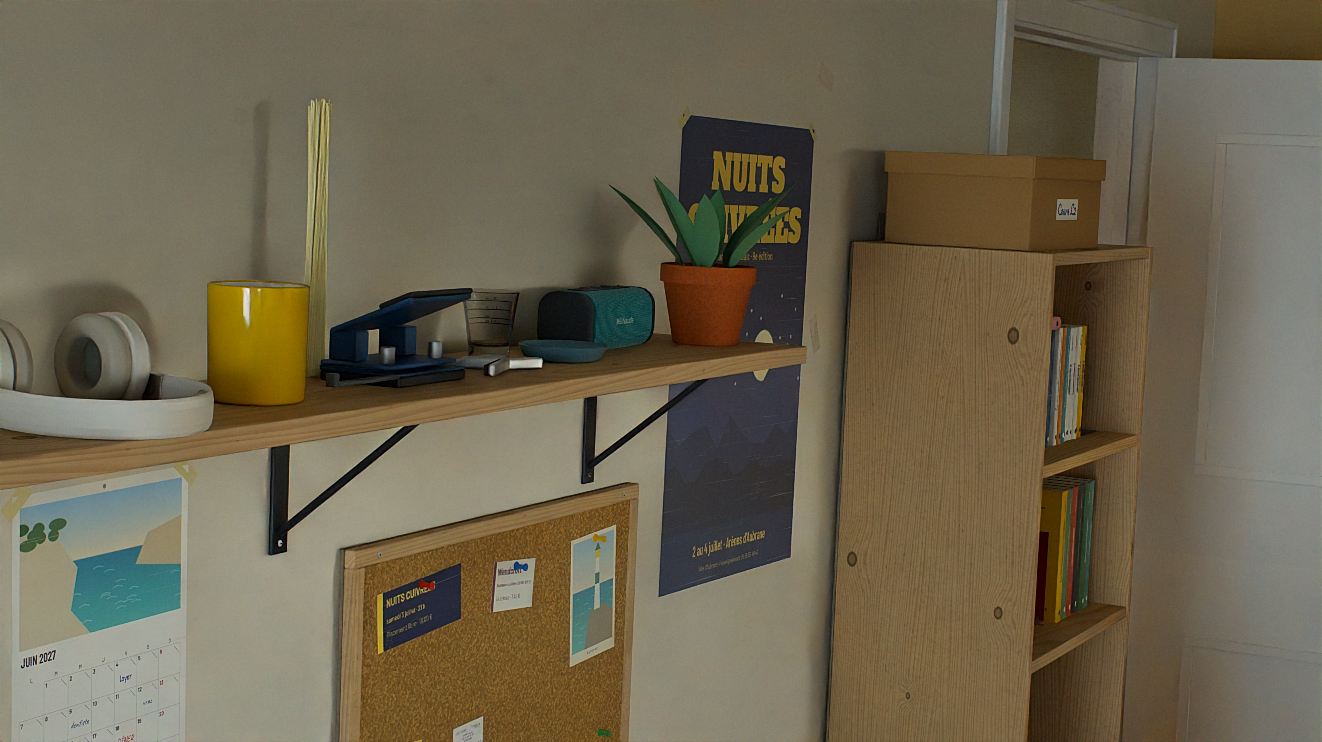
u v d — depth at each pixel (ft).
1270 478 14.664
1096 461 11.582
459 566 7.474
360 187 6.875
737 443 9.487
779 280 9.733
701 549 9.257
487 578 7.647
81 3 5.714
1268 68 14.498
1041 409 9.977
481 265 7.540
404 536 7.204
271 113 6.450
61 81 5.672
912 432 10.279
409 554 7.182
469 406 6.200
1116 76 15.116
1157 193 14.874
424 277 7.235
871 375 10.357
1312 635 14.628
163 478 6.151
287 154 6.533
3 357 5.057
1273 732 14.786
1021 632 10.093
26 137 5.578
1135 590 15.130
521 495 7.908
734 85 9.175
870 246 10.316
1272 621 14.737
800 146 9.811
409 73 7.061
